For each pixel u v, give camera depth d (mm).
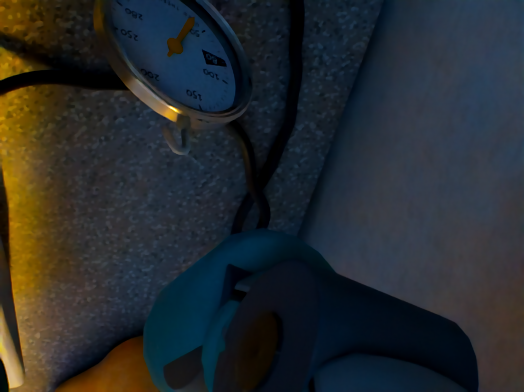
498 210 295
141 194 396
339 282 75
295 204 447
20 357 361
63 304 448
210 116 258
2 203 365
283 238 106
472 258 315
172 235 431
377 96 380
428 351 75
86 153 360
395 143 368
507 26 277
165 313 105
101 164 369
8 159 345
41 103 327
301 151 412
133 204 400
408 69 350
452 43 314
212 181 407
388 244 383
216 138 383
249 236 103
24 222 381
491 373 306
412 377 67
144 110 352
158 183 394
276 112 383
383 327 73
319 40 354
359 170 406
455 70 314
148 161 379
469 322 320
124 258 433
